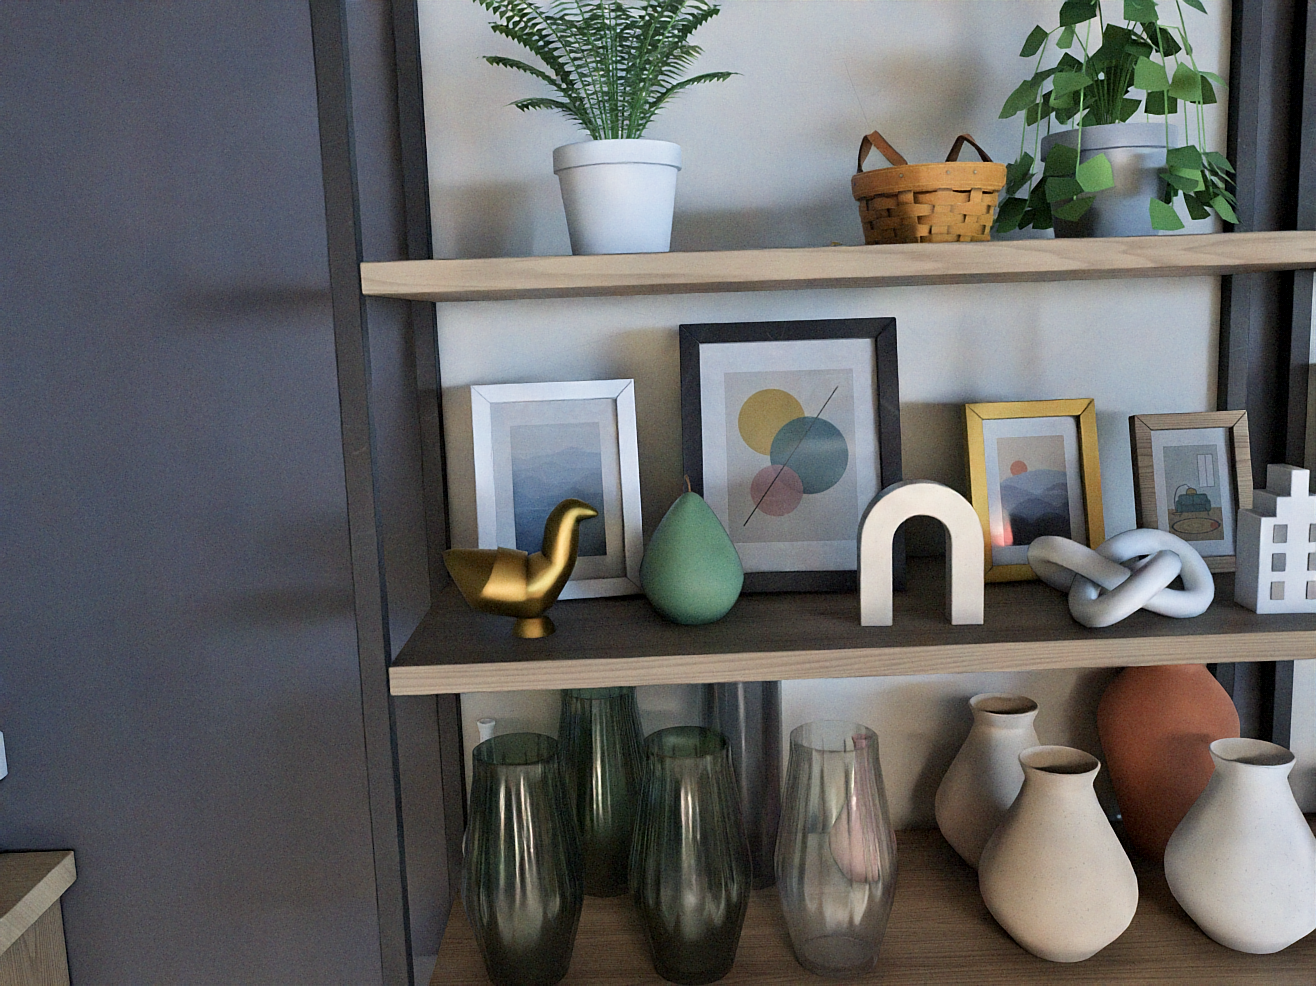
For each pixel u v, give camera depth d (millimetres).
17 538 1370
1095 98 1103
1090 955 1129
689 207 1322
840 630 1073
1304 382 1346
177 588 1383
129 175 1311
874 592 1077
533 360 1344
